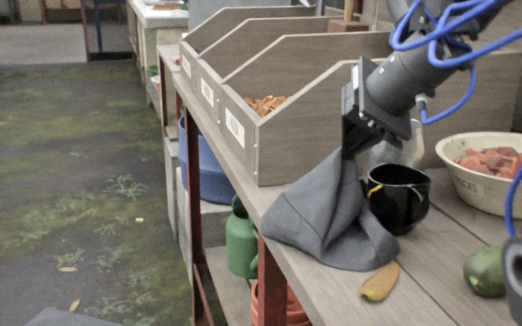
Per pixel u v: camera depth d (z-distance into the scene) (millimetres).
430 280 651
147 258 2395
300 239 693
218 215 1994
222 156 1048
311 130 895
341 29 1355
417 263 686
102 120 4326
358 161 936
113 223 2700
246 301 1636
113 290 2175
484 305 608
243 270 1740
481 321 582
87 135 3976
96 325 1974
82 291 2171
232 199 1877
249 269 1735
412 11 577
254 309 1353
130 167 3391
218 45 1414
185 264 2340
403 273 665
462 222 790
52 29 9075
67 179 3215
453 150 908
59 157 3554
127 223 2699
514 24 1158
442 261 691
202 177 2020
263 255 926
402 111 658
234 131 1036
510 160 852
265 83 1164
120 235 2587
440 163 980
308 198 731
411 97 639
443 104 944
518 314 426
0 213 2810
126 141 3853
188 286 2195
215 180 1996
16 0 9889
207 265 1923
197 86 1422
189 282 2221
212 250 1911
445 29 410
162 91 3371
